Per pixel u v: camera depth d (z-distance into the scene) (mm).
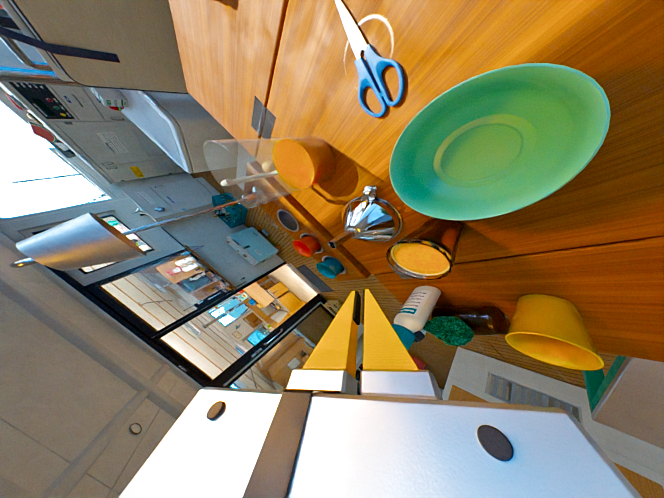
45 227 2002
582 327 212
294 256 2690
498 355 1486
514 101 151
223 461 52
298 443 50
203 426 62
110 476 884
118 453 988
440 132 193
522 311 250
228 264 2716
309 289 3429
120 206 2351
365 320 111
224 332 5739
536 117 153
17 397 882
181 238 2547
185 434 62
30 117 1664
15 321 1193
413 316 324
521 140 170
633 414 350
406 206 292
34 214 1971
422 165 224
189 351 2666
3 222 1851
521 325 230
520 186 180
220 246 2753
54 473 763
